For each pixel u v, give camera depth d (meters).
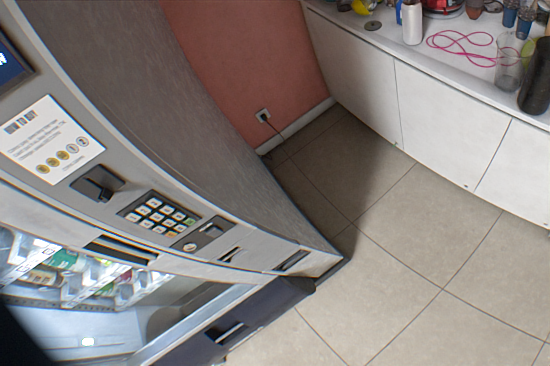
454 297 0.628
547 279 0.607
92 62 0.127
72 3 0.111
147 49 0.344
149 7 0.471
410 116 1.057
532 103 0.577
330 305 0.581
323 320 0.506
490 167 0.854
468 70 0.774
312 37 1.399
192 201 0.213
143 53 0.311
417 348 0.411
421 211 1.074
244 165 0.674
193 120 0.445
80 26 0.120
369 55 1.038
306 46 1.428
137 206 0.134
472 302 0.592
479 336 0.433
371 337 0.456
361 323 0.515
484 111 0.737
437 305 0.599
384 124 1.293
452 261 0.803
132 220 0.121
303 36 1.390
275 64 1.284
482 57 0.814
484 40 0.892
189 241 0.198
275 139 1.387
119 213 0.110
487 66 0.776
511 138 0.707
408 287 0.692
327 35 1.236
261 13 1.134
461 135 0.877
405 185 1.220
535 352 0.309
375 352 0.392
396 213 1.068
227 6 0.971
